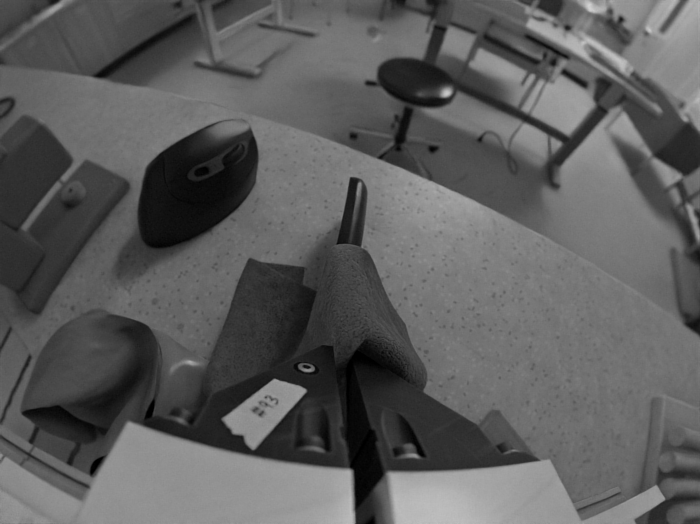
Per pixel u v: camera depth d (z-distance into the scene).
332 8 2.533
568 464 0.151
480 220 0.236
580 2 1.635
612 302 0.214
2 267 0.126
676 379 0.182
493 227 0.234
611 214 1.566
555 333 0.196
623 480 0.141
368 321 0.098
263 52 1.943
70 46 1.286
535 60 1.557
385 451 0.051
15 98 0.286
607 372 0.184
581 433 0.161
